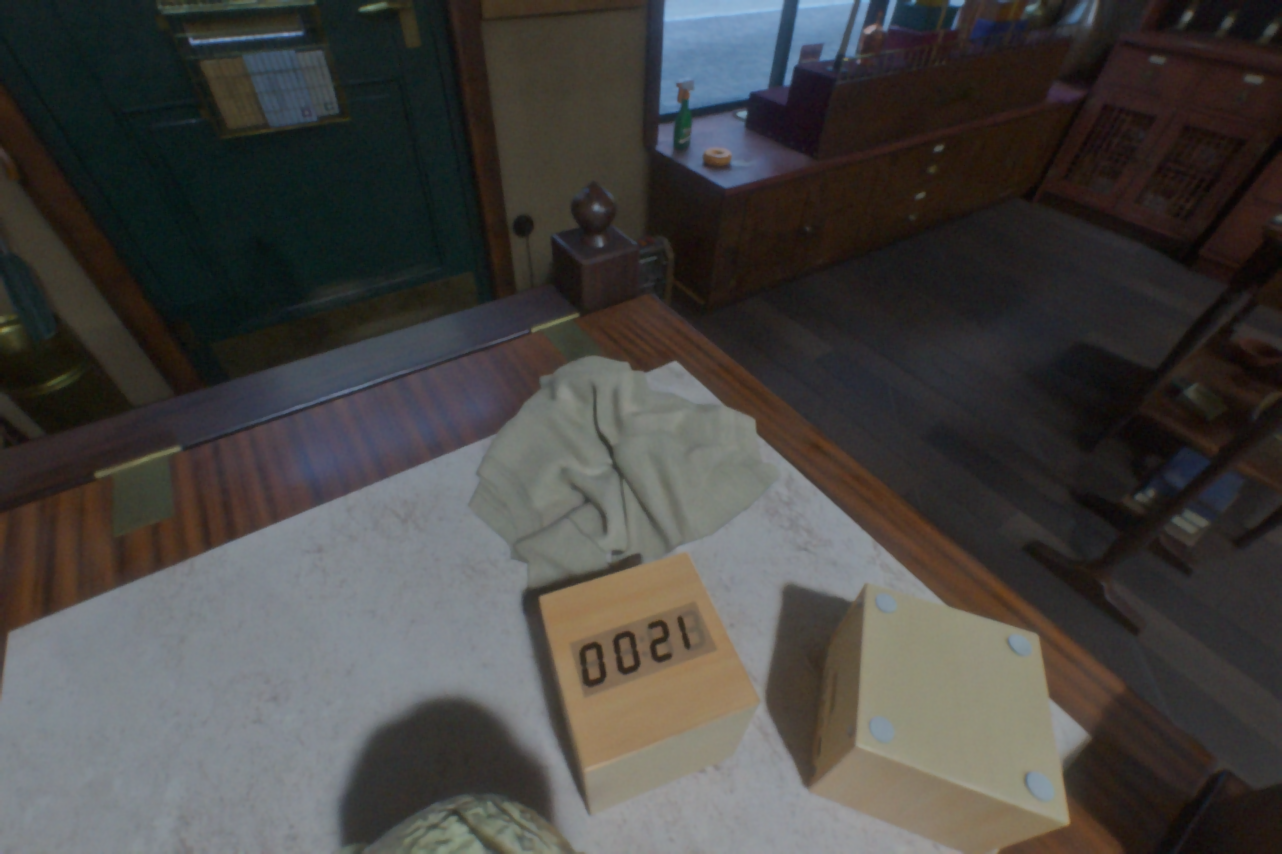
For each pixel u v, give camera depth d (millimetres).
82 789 314
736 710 267
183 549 424
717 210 1939
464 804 167
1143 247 2826
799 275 2487
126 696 349
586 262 622
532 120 1818
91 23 1210
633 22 1807
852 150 2120
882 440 1810
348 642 376
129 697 348
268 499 459
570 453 483
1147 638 1359
